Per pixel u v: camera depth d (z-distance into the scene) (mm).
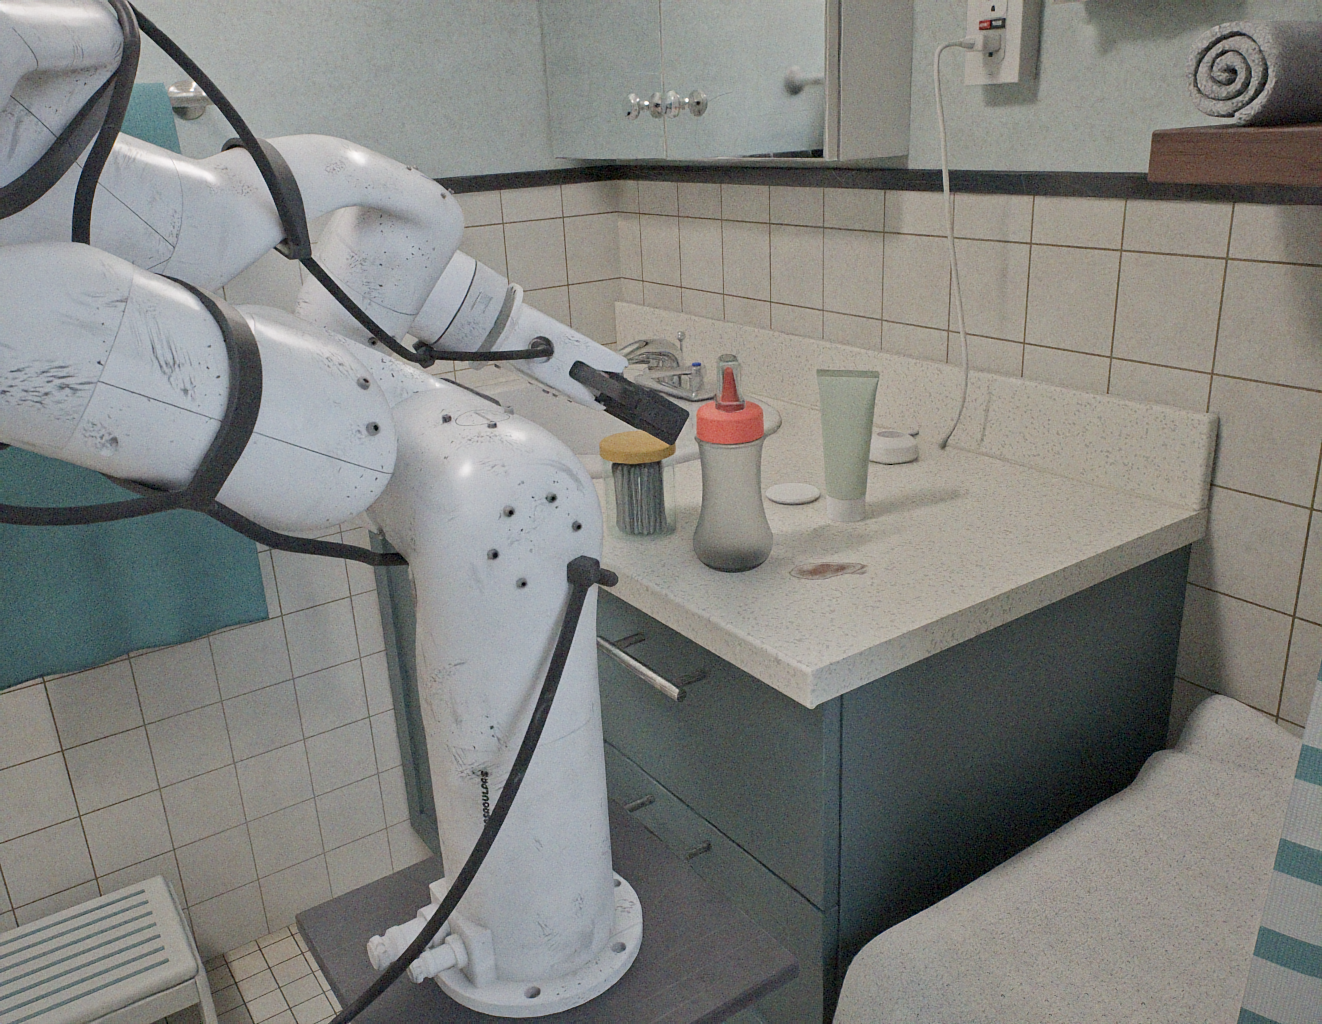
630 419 872
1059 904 886
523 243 1735
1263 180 791
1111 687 1083
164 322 425
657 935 639
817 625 874
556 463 512
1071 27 1089
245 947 1763
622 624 1081
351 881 1854
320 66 1502
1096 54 1074
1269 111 797
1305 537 1008
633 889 678
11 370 396
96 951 1453
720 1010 586
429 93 1597
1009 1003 788
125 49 502
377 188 661
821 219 1430
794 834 917
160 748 1609
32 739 1504
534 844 567
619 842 723
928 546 1018
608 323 1864
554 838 571
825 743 855
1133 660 1094
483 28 1618
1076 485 1158
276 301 1541
